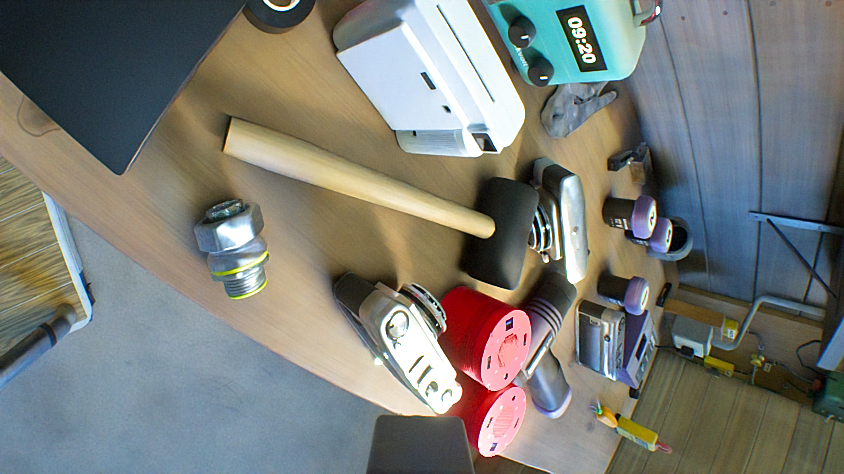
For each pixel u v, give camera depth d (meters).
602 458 0.808
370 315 0.282
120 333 0.977
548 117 0.459
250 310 0.302
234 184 0.286
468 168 0.411
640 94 0.607
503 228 0.380
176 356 1.072
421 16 0.219
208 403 1.137
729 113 0.486
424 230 0.388
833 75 0.306
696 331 0.787
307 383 1.323
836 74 0.302
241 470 1.215
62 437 0.882
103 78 0.196
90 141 0.196
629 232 0.648
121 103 0.203
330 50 0.315
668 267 0.873
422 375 0.300
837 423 0.785
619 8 0.284
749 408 1.076
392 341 0.277
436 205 0.346
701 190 0.661
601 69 0.326
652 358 0.908
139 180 0.248
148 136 0.217
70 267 0.782
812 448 0.817
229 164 0.283
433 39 0.228
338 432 1.417
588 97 0.506
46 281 0.749
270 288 0.310
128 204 0.246
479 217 0.375
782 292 0.660
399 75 0.274
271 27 0.271
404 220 0.373
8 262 0.693
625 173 0.637
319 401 1.357
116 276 0.962
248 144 0.262
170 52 0.215
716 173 0.597
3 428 0.779
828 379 0.647
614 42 0.298
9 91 0.191
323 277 0.334
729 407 1.145
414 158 0.372
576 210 0.399
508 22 0.368
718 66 0.446
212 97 0.270
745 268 0.714
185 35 0.219
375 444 0.108
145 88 0.210
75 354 0.905
